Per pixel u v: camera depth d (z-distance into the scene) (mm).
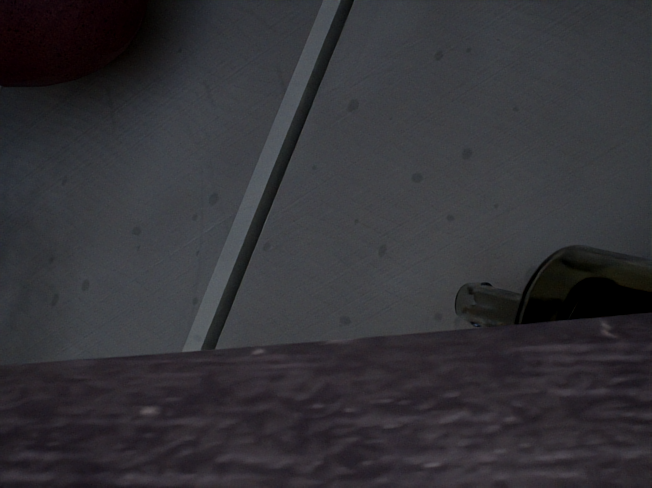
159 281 282
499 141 241
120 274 290
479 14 252
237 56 288
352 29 271
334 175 263
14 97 333
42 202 314
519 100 241
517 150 238
